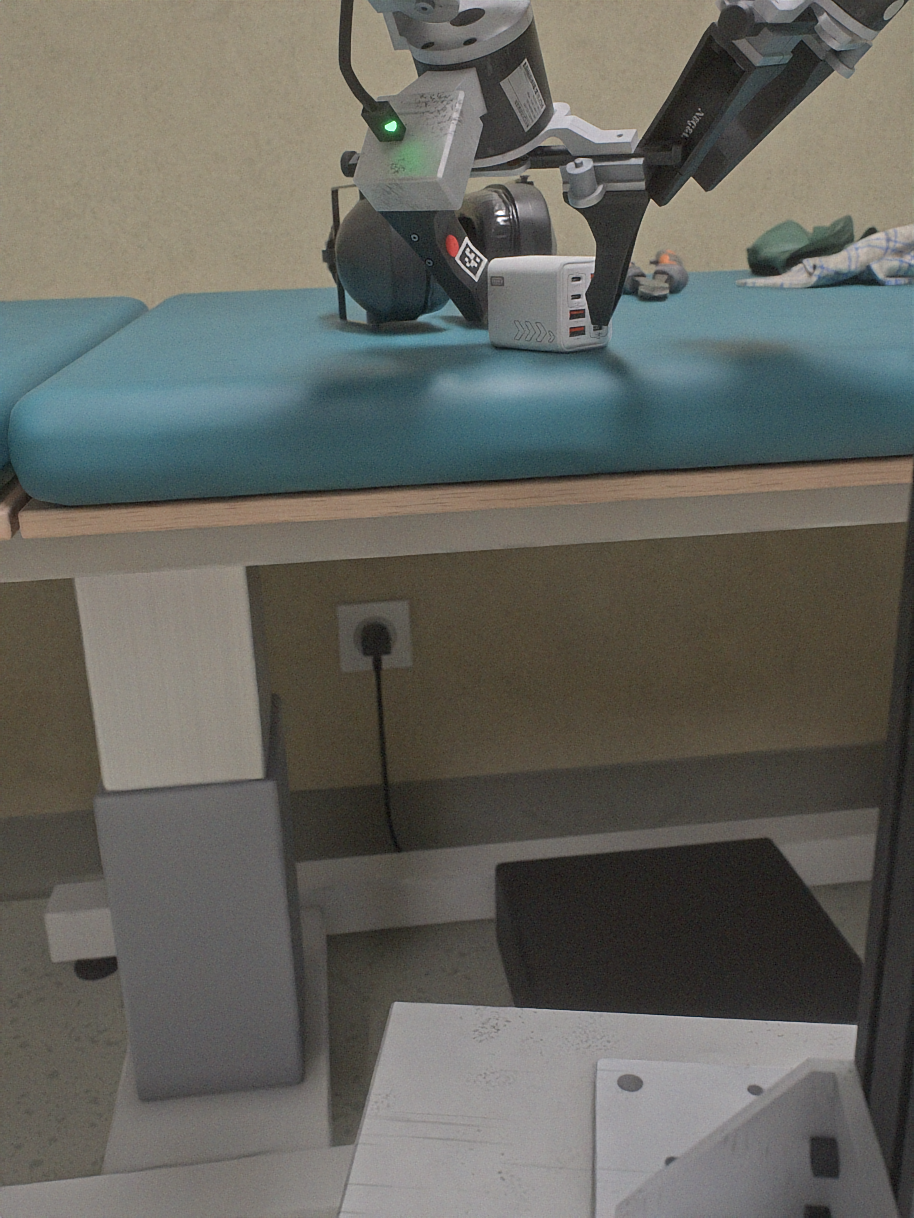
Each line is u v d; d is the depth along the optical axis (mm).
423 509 596
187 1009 946
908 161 1257
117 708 862
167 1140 933
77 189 1166
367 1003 1192
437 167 463
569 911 1110
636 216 537
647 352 599
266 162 1179
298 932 1064
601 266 567
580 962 1036
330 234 814
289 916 935
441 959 1257
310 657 1360
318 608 1341
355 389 559
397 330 745
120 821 884
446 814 1446
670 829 1325
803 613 1419
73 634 1316
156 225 1186
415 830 1448
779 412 581
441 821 1448
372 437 560
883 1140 284
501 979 1221
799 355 589
